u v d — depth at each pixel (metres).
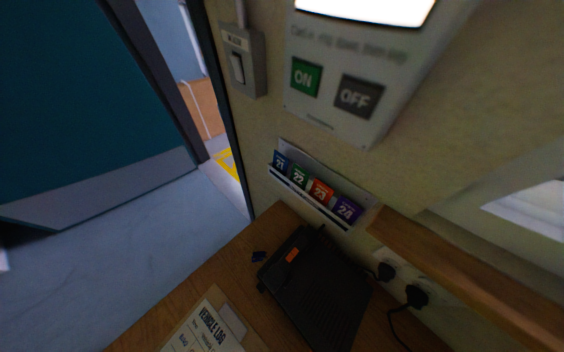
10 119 0.902
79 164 1.108
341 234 0.509
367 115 0.199
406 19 0.146
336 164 0.362
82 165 1.119
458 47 0.177
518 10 0.155
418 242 0.282
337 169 0.369
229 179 1.665
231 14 0.345
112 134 1.121
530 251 0.271
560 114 0.168
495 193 0.253
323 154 0.373
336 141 0.329
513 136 0.186
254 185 0.827
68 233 1.266
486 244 0.289
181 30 1.495
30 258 1.173
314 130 0.353
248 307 0.454
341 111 0.223
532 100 0.170
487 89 0.179
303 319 0.382
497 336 0.341
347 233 0.389
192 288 0.475
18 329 0.987
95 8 0.879
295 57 0.226
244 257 0.532
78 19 0.867
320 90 0.228
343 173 0.363
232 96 0.508
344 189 0.380
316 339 0.364
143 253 1.190
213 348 0.404
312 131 0.358
